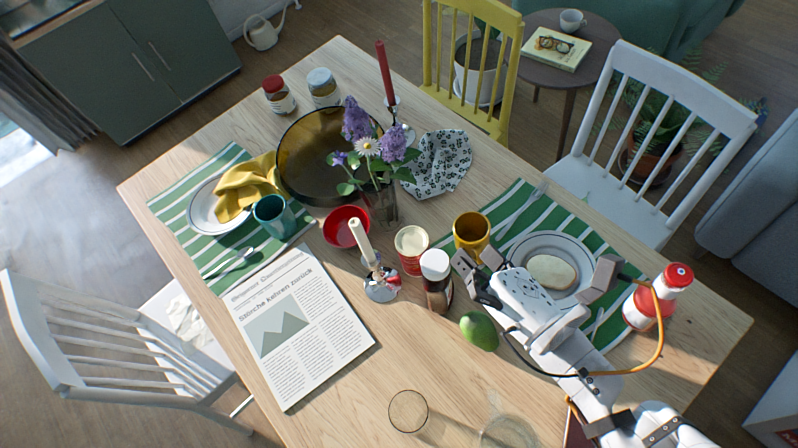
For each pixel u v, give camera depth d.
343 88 1.396
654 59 1.114
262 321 1.037
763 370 1.518
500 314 0.637
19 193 2.422
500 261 0.733
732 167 1.919
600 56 1.663
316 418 0.919
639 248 1.007
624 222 1.365
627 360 0.894
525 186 1.126
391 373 0.944
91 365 1.860
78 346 1.912
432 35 2.611
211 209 1.218
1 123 2.738
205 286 1.110
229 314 1.063
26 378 1.871
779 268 1.405
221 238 1.173
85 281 2.076
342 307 1.028
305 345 0.994
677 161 1.971
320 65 1.466
